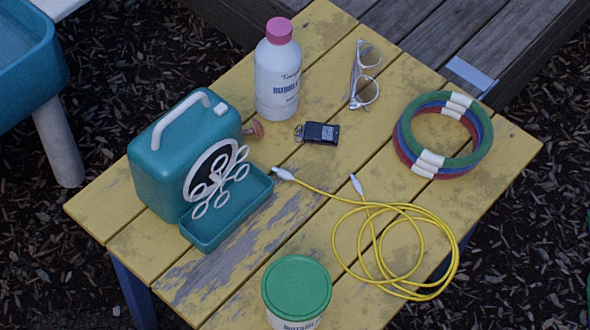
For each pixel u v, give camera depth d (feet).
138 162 3.551
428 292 5.613
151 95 6.436
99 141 6.178
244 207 3.952
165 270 3.801
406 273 3.809
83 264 5.629
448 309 5.551
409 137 4.020
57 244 5.704
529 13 5.896
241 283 3.768
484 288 5.646
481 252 5.796
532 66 6.333
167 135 3.586
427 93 4.176
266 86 3.999
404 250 3.873
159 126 3.460
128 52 6.663
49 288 5.524
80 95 6.409
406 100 4.357
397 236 3.912
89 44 6.693
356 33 4.601
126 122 6.287
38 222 5.792
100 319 5.418
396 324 5.479
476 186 4.082
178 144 3.563
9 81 4.515
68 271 5.597
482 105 4.359
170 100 6.416
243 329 3.630
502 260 5.768
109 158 6.102
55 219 5.810
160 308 5.475
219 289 3.730
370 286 3.766
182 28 6.825
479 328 5.486
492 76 5.566
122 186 4.004
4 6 4.993
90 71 6.542
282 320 3.447
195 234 3.862
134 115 6.325
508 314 5.548
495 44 5.723
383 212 3.981
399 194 4.039
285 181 4.055
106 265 5.632
